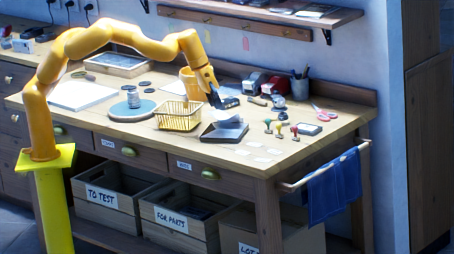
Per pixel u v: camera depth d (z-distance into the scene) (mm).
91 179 5531
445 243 4988
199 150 4232
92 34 4193
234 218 4586
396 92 4464
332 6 4404
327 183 4225
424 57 4571
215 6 4607
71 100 4810
